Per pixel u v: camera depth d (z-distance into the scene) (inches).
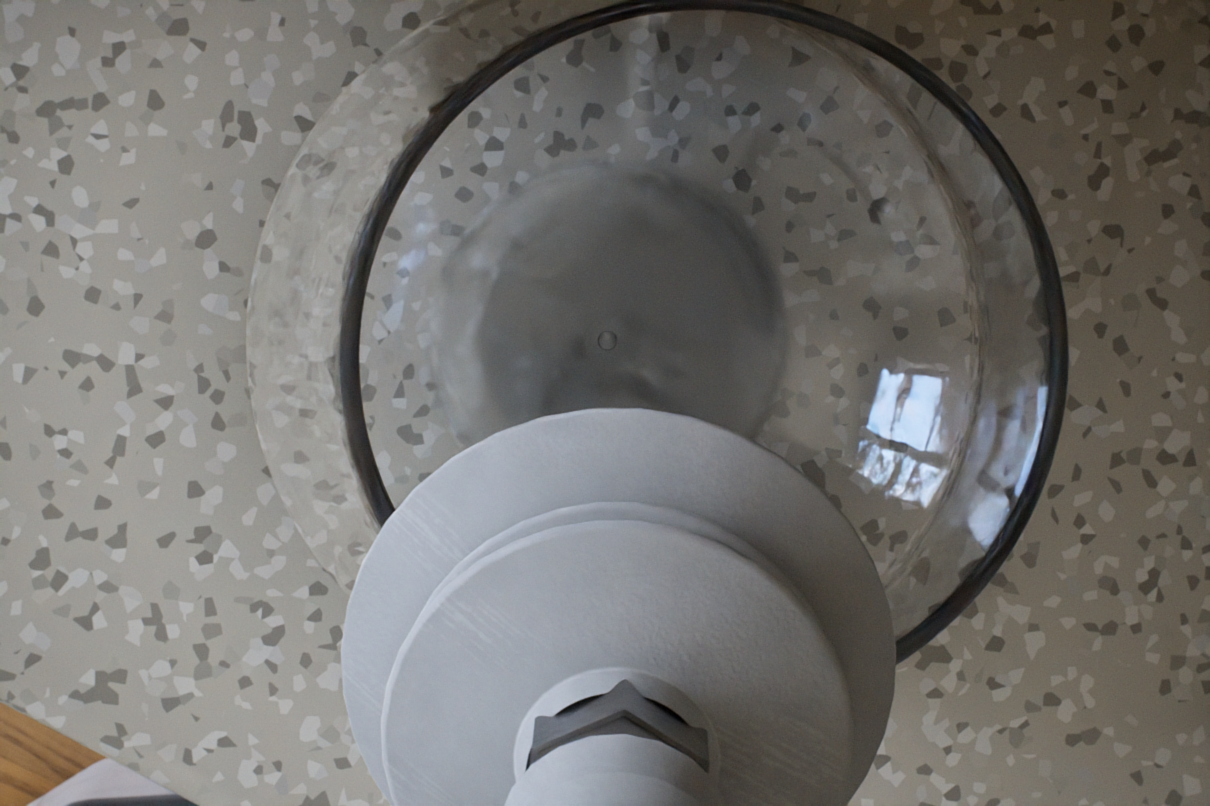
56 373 11.38
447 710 6.20
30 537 11.42
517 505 6.50
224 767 11.60
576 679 6.09
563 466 6.50
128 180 11.36
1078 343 11.96
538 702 6.12
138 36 11.32
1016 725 12.06
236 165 11.41
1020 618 12.02
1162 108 11.93
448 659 6.17
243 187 11.42
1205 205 11.99
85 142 11.32
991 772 12.06
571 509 6.33
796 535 6.56
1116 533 12.05
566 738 5.88
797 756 6.24
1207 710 12.17
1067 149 11.89
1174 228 11.98
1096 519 12.03
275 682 11.60
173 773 11.60
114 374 11.41
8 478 11.38
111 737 11.55
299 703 11.62
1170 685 12.14
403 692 6.23
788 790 6.27
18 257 11.32
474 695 6.17
